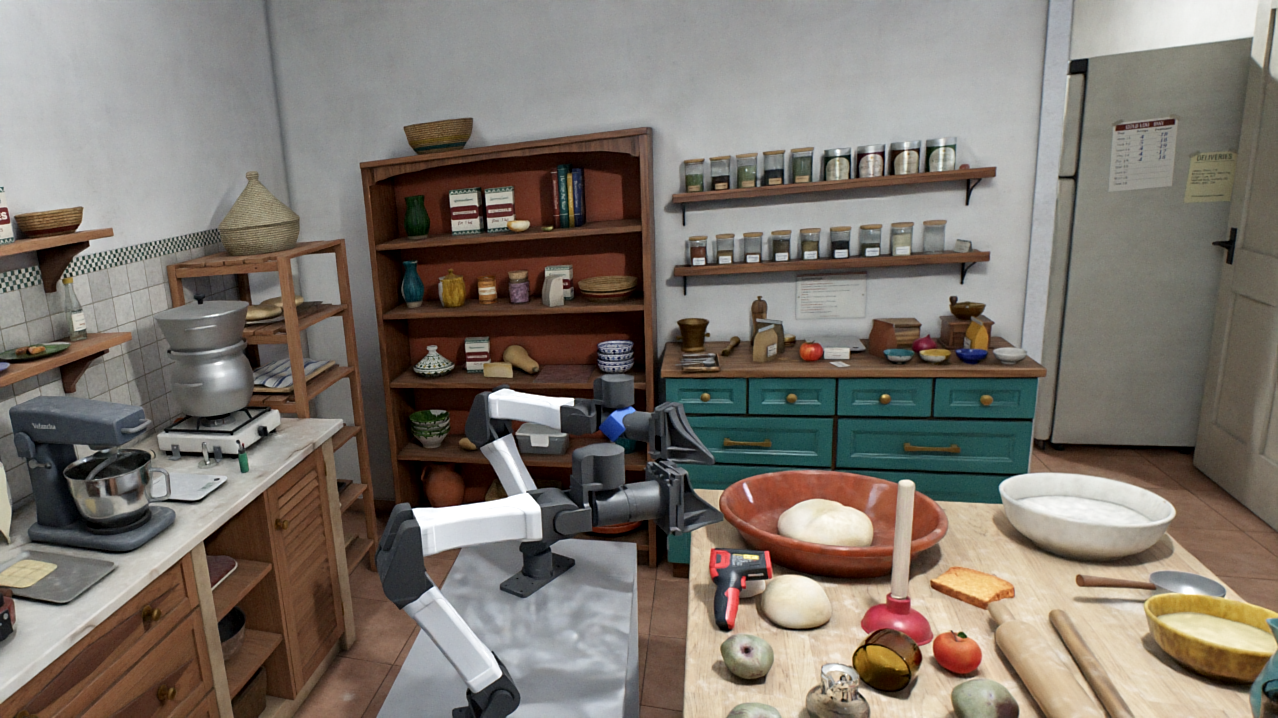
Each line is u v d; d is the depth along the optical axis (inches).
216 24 129.04
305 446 100.56
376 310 136.48
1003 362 98.32
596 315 132.64
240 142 135.67
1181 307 135.39
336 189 147.08
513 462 69.68
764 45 112.84
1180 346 136.79
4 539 82.77
